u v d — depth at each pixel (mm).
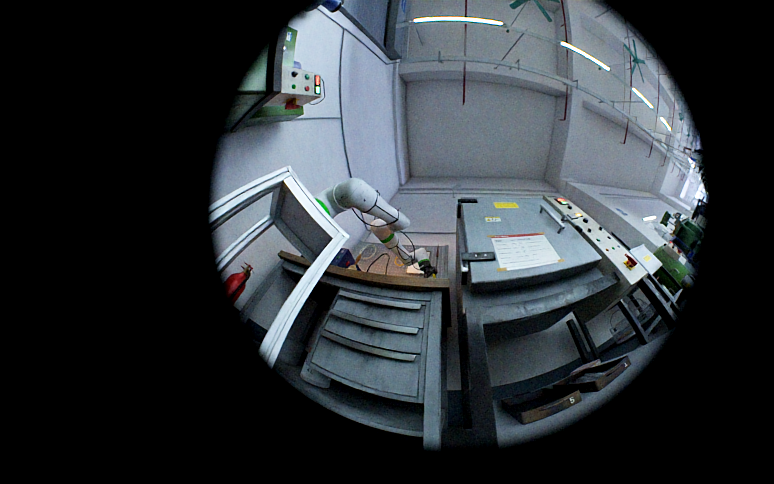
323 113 947
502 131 3650
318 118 889
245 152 288
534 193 3406
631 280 334
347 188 480
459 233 839
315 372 205
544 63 2608
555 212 892
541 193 3429
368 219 2068
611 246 546
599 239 602
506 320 354
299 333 499
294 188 289
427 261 1114
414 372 286
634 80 2134
